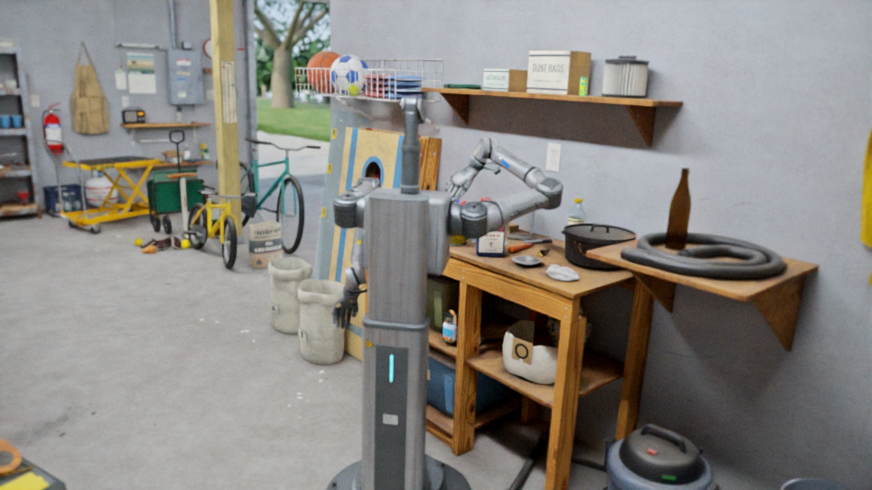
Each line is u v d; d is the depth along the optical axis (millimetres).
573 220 2465
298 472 2425
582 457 2538
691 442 2304
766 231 1991
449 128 3081
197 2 7173
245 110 7834
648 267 1784
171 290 4371
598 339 2566
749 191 2015
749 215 2026
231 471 2413
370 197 1820
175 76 7091
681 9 2100
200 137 7548
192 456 2496
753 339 2073
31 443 2528
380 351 1916
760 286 1648
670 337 2311
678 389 2315
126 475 2358
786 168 1918
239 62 7648
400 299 1881
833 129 1803
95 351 3382
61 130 6580
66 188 6735
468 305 2405
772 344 2027
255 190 5793
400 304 1885
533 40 2603
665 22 2150
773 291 1764
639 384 2411
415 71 2958
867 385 1827
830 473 1941
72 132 6652
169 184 5730
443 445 2646
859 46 1723
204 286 4480
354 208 2021
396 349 1906
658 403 2389
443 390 2700
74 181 6770
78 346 3433
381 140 3219
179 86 7144
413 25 3178
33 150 6071
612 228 2375
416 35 3171
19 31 6145
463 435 2562
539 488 2386
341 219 2033
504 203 2019
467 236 2001
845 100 1769
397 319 1899
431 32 3081
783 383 2016
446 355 2657
